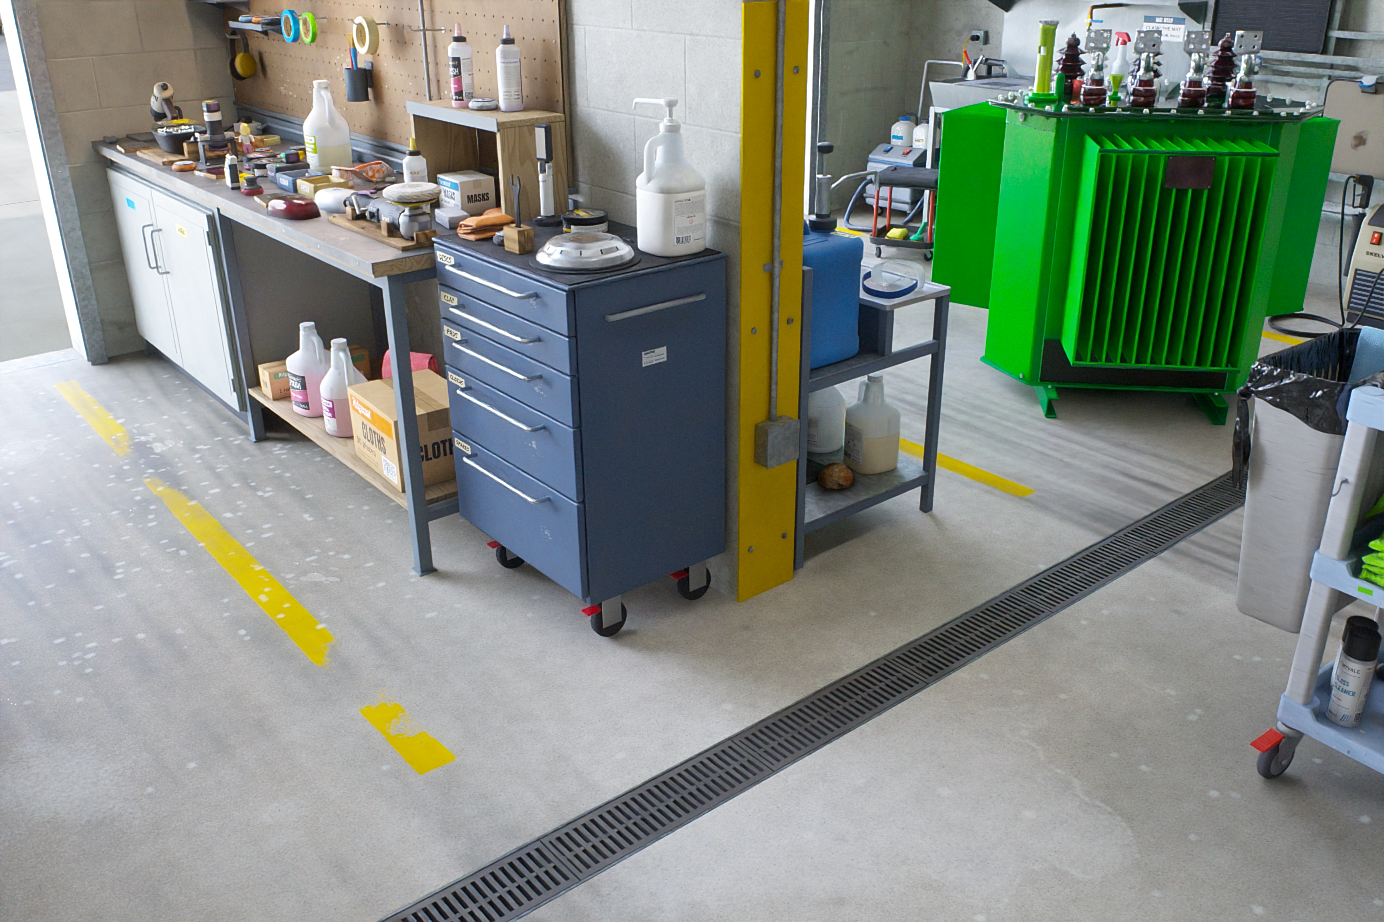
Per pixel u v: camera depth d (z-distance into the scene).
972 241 4.660
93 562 3.396
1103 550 3.438
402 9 3.688
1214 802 2.433
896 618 3.099
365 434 3.472
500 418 2.930
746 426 2.981
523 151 3.100
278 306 4.147
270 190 3.763
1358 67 5.563
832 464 3.510
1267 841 2.326
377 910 2.179
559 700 2.778
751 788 2.488
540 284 2.618
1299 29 5.628
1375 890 2.200
